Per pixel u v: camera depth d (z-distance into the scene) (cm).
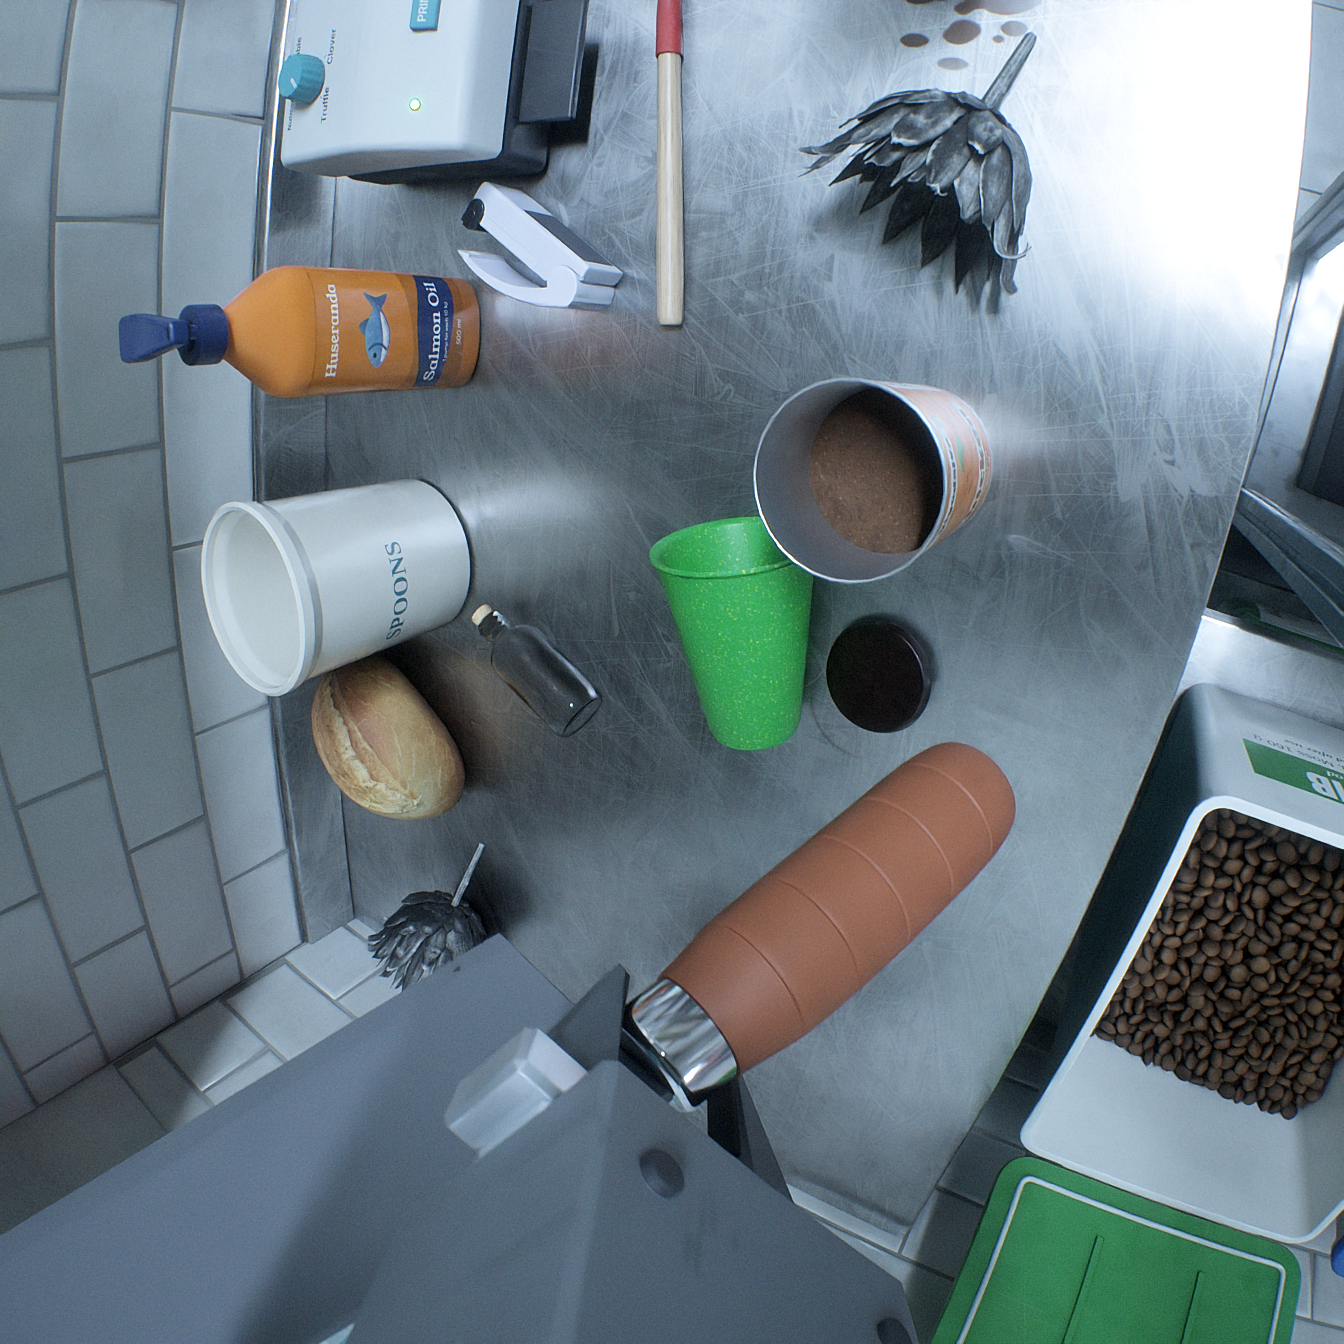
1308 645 52.6
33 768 46.1
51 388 40.6
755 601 36.4
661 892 54.2
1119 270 29.6
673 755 50.2
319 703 58.2
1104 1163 46.8
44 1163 46.0
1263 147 24.4
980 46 29.1
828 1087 51.6
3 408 38.1
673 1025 15.2
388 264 51.2
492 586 54.3
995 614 37.3
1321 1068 45.6
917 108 25.6
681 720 49.1
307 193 50.0
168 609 52.9
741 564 43.1
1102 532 33.4
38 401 40.0
